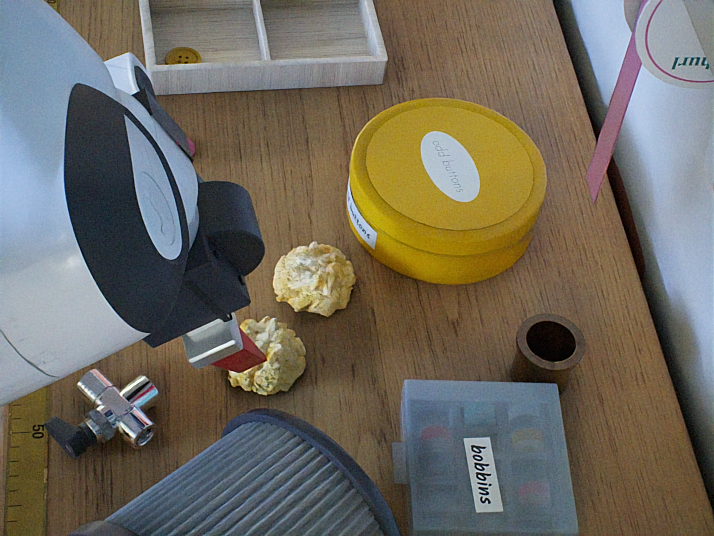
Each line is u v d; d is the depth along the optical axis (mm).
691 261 922
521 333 878
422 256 928
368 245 954
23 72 575
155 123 688
